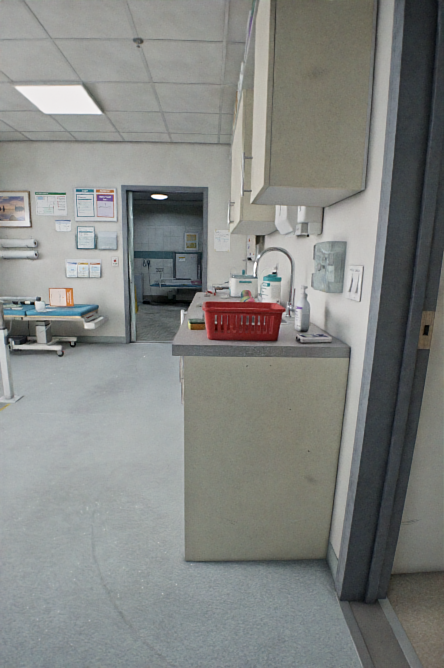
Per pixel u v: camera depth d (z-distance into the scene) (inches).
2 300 106.27
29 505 64.37
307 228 60.07
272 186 42.86
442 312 43.01
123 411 107.13
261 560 53.87
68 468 76.75
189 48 94.12
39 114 139.13
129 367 151.16
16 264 183.57
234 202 96.06
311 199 50.78
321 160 42.03
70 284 186.74
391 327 38.92
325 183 42.60
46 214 178.74
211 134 161.49
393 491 42.73
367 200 42.43
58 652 39.22
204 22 82.97
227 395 47.91
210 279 188.65
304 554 53.91
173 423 100.15
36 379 132.90
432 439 46.68
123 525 60.50
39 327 167.53
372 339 39.82
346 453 47.86
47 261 183.83
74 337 182.29
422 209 35.99
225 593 48.06
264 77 42.20
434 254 37.37
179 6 77.34
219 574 51.18
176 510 64.77
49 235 181.11
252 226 92.17
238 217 81.99
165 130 157.58
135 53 96.68
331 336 53.60
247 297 84.48
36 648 39.48
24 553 53.38
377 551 44.60
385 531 43.97
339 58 39.66
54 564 51.70
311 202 53.29
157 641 41.18
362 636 42.04
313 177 42.41
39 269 184.54
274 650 40.43
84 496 67.71
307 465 50.57
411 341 38.72
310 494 51.62
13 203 176.77
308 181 42.49
